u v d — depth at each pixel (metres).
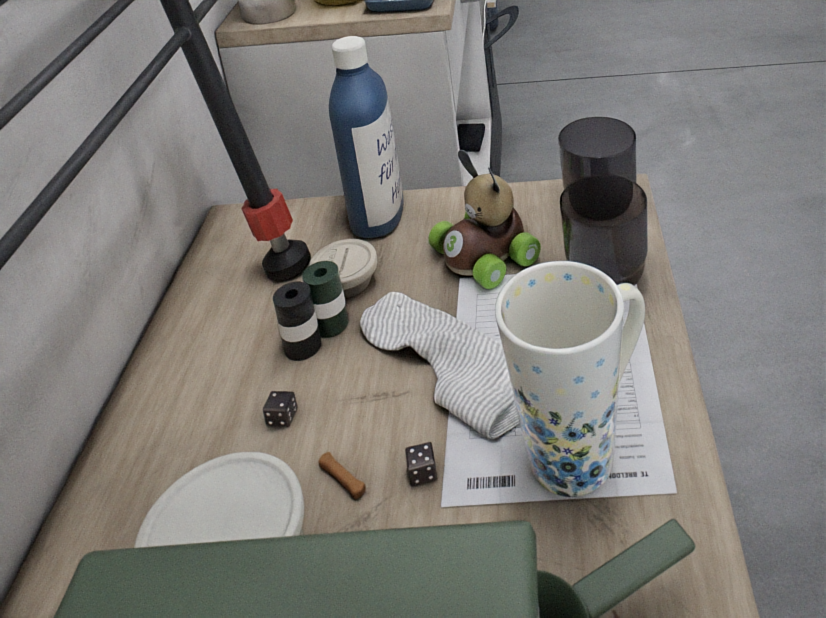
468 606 0.374
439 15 1.056
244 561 0.401
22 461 0.649
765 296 1.721
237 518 0.566
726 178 2.082
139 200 0.850
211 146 1.035
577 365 0.571
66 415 0.707
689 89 2.482
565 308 0.653
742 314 1.683
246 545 0.407
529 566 0.388
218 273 0.899
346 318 0.812
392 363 0.768
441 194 0.990
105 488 0.682
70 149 0.737
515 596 0.376
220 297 0.866
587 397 0.588
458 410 0.701
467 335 0.774
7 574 0.624
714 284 1.762
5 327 0.639
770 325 1.653
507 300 0.624
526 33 2.911
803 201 1.981
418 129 1.118
